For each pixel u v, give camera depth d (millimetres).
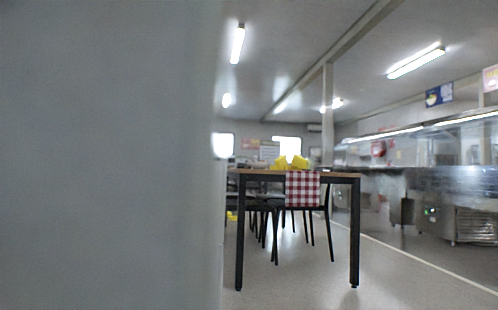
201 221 312
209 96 323
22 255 286
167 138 316
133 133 310
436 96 5358
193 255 308
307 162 2205
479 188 2509
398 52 4261
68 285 291
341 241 2882
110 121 308
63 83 303
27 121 295
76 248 294
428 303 1540
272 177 1673
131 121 311
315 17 3395
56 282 289
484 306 1544
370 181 4347
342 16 3349
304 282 1765
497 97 6410
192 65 323
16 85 296
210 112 322
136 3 320
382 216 4753
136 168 308
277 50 4378
